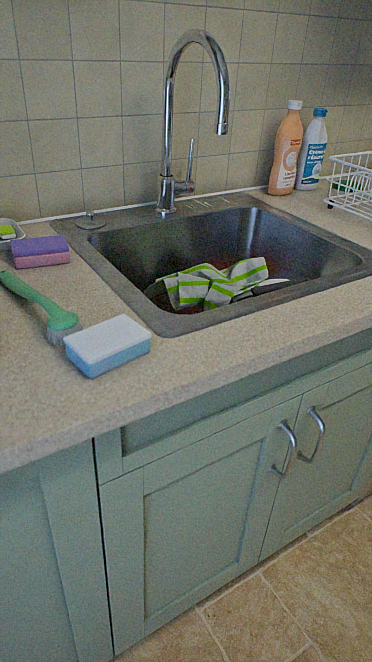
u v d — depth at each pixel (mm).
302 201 1173
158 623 993
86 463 589
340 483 1191
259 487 914
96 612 813
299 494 1073
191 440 694
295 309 711
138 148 1008
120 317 609
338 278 804
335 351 811
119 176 1018
